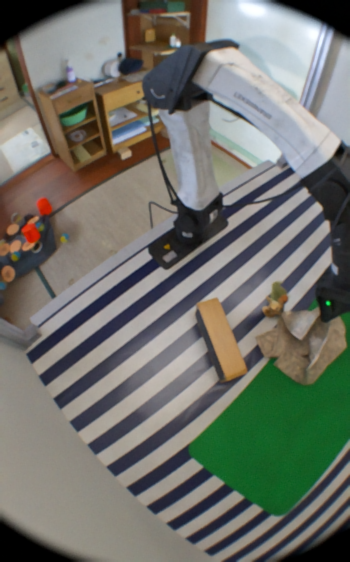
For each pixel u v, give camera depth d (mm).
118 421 450
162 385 484
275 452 420
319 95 501
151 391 478
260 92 224
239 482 395
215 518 361
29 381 415
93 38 1309
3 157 2162
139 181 1931
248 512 365
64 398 463
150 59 1789
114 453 422
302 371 480
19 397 335
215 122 1957
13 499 145
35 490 188
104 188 1900
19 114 2607
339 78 414
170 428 448
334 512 340
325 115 535
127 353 508
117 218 1776
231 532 343
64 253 1655
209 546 326
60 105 1399
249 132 1769
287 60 1064
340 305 371
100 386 478
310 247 623
